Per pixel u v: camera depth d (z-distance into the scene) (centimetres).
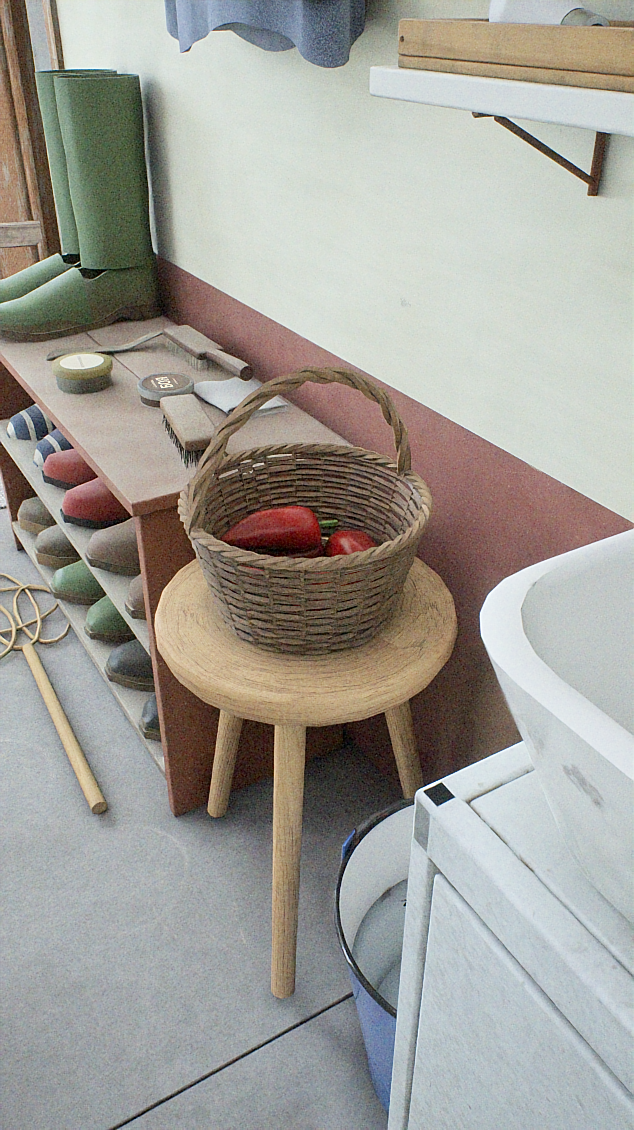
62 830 125.5
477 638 103.3
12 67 239.1
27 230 247.9
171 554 106.2
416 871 40.2
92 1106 94.5
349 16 86.6
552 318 79.6
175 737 120.2
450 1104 43.9
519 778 39.0
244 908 114.9
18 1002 104.1
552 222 76.6
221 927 112.6
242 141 119.4
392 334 101.5
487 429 91.6
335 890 86.1
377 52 90.5
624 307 72.4
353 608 84.3
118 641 149.1
